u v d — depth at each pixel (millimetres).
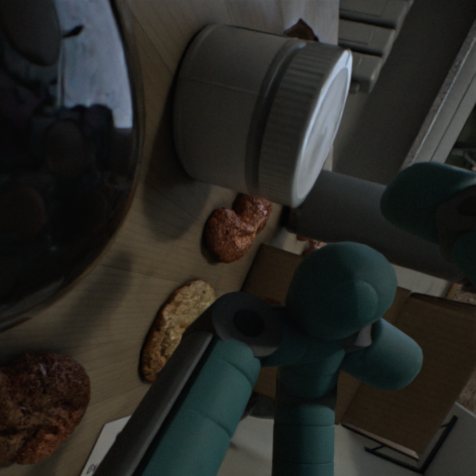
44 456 140
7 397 104
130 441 67
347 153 1096
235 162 141
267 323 92
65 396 130
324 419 128
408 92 1039
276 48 123
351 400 347
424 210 108
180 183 166
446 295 1068
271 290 352
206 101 129
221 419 73
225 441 74
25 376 114
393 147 1065
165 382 76
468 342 313
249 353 84
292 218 371
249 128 129
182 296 214
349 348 110
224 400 75
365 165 1088
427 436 328
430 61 1018
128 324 182
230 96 126
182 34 124
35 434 132
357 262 77
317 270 78
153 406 71
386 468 929
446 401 321
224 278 295
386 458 991
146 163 137
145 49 112
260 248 350
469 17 985
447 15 996
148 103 124
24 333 120
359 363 116
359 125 1079
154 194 151
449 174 106
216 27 130
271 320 93
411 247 344
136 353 206
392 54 1038
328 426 130
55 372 122
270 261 349
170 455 65
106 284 149
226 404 75
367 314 78
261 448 794
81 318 144
